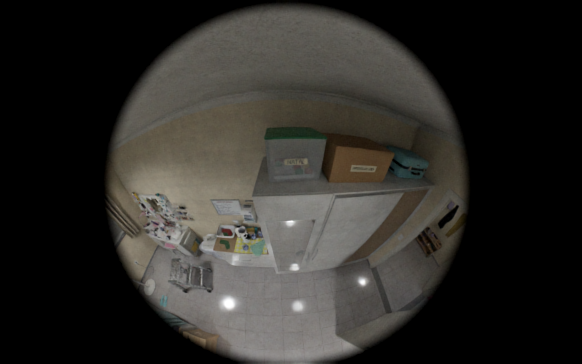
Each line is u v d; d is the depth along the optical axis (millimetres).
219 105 799
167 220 1730
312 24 80
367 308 1172
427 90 143
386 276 1574
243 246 1432
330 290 1601
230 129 950
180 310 958
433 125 543
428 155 831
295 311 1333
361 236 1138
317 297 1520
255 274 1884
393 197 776
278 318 1228
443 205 641
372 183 764
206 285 1533
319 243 1108
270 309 1356
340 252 1377
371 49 107
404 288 1221
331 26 78
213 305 1251
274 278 1841
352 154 644
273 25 85
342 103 845
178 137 903
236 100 794
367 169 706
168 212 1474
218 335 815
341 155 649
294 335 979
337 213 817
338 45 127
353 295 1444
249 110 868
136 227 1301
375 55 121
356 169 706
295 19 72
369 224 988
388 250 1463
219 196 1423
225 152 1080
